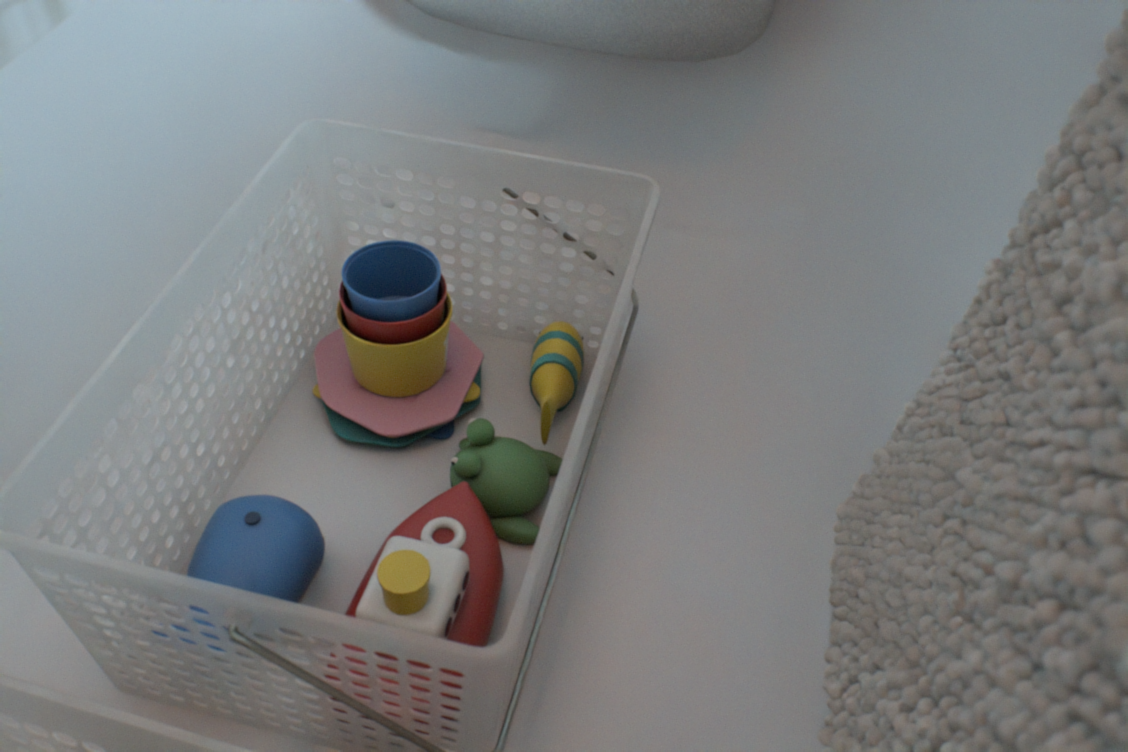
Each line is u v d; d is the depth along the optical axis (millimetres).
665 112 798
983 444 355
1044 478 295
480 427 629
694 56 710
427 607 517
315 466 657
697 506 647
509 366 727
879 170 687
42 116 618
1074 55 438
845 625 453
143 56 685
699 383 723
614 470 665
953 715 314
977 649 317
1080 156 342
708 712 548
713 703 551
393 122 838
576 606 594
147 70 690
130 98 682
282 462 658
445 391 678
